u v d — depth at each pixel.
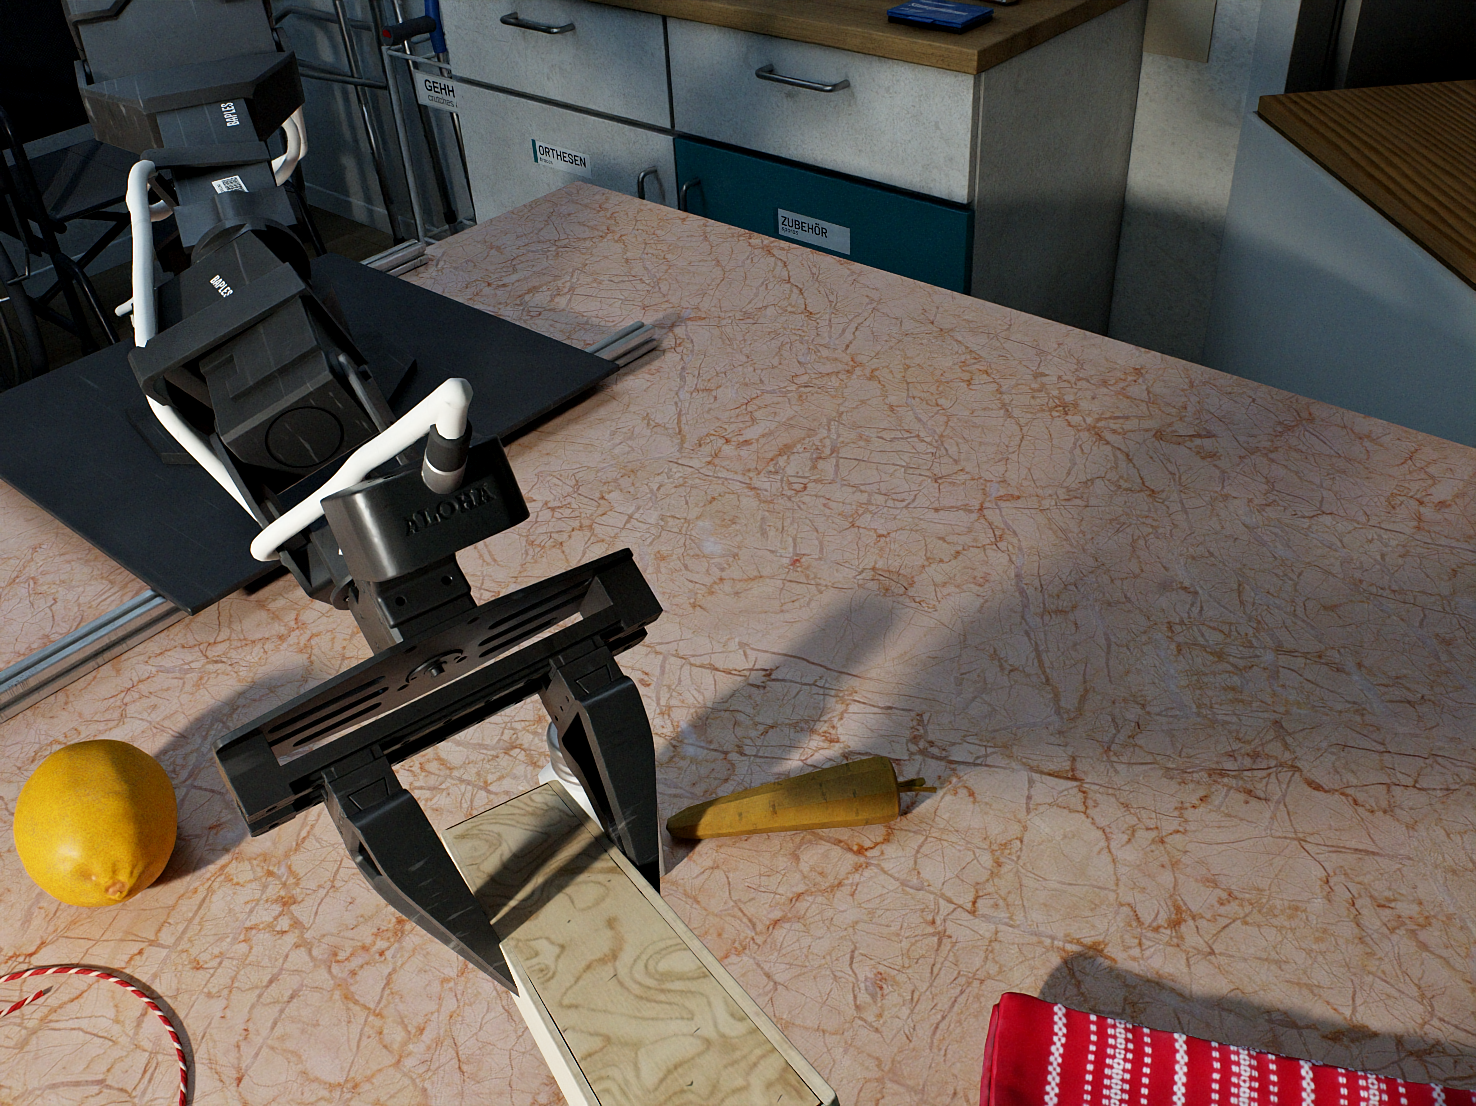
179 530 0.891
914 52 1.657
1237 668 0.772
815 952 0.629
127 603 0.839
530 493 0.954
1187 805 0.691
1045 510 0.907
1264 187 1.743
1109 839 0.675
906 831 0.686
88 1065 0.598
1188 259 2.070
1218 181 1.977
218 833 0.707
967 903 0.648
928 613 0.826
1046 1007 0.575
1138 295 2.158
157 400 0.475
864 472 0.955
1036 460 0.957
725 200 2.016
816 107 1.817
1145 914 0.637
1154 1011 0.595
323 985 0.627
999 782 0.710
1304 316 1.672
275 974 0.633
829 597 0.843
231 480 0.487
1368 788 0.693
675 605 0.844
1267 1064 0.550
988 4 1.759
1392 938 0.619
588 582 0.467
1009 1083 0.549
